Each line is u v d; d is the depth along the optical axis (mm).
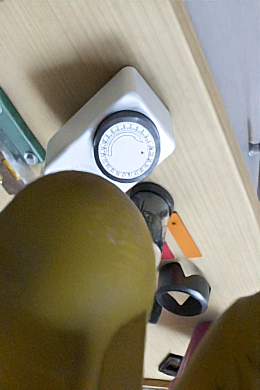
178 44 425
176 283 661
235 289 693
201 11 561
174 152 525
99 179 65
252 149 684
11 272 58
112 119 429
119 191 65
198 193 563
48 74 492
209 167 527
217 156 512
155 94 472
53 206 60
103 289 58
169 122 468
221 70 604
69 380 52
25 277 57
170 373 983
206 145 505
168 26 415
